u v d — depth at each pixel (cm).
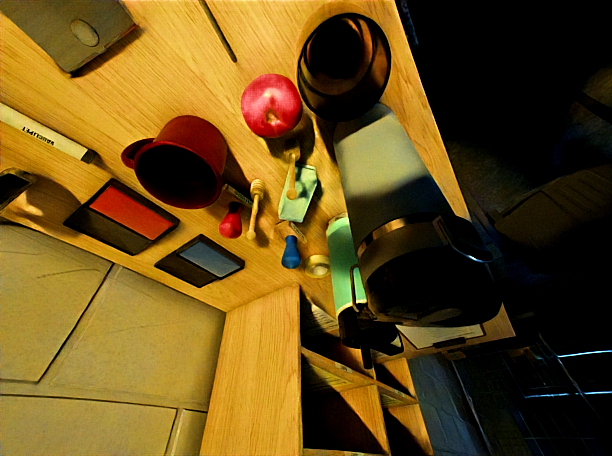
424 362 221.3
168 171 33.2
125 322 51.1
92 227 44.3
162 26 25.6
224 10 24.8
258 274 56.8
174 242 48.3
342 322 33.3
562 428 214.2
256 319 60.6
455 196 42.5
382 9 25.2
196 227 45.6
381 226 17.8
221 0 24.4
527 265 87.6
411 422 89.6
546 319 302.5
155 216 41.5
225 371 57.5
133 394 47.9
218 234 47.1
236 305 66.6
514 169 150.4
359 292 33.7
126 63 27.7
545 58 111.4
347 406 71.4
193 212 43.1
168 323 57.7
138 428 46.4
